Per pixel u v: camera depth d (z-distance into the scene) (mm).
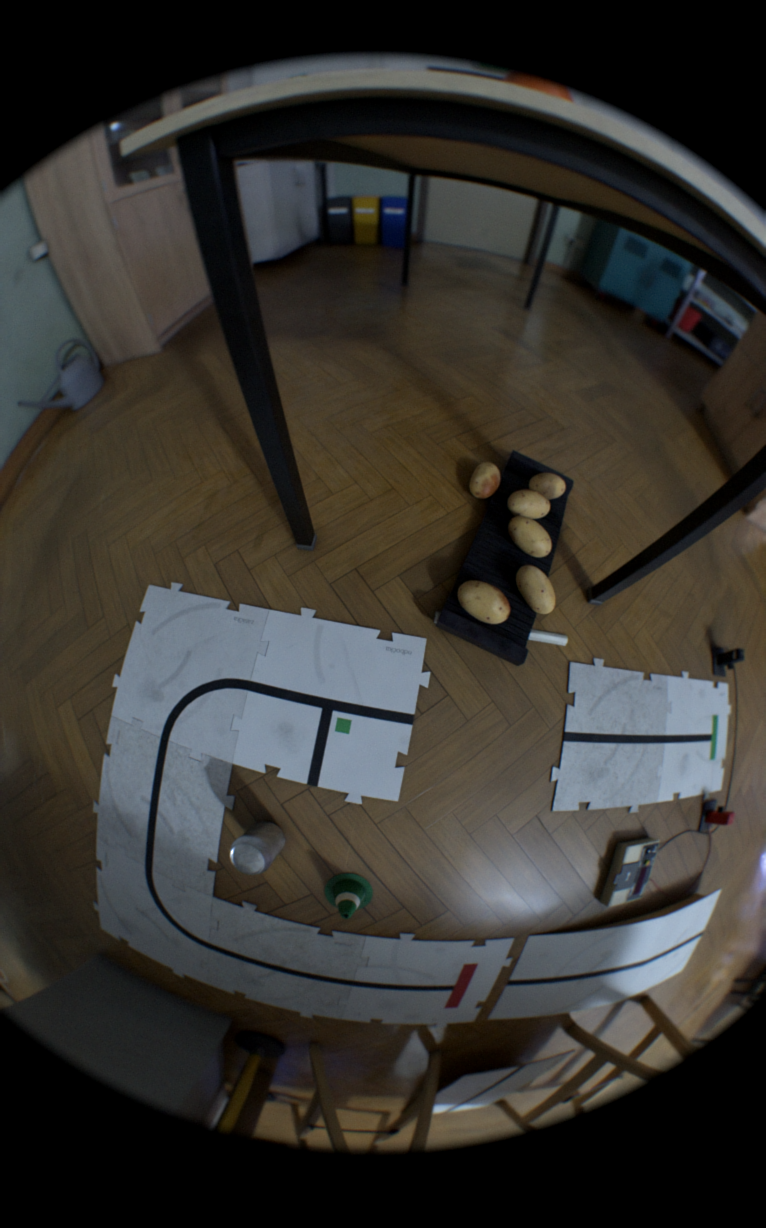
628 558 693
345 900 413
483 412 840
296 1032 301
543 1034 254
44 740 522
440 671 605
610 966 307
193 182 80
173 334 1077
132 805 494
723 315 1042
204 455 779
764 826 397
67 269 466
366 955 407
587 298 1445
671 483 798
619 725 559
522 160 130
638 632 630
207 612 632
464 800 526
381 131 55
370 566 672
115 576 663
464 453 780
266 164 591
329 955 405
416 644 617
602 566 683
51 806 467
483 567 641
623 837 477
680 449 870
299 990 362
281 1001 344
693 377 1190
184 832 486
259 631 621
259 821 508
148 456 789
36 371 690
